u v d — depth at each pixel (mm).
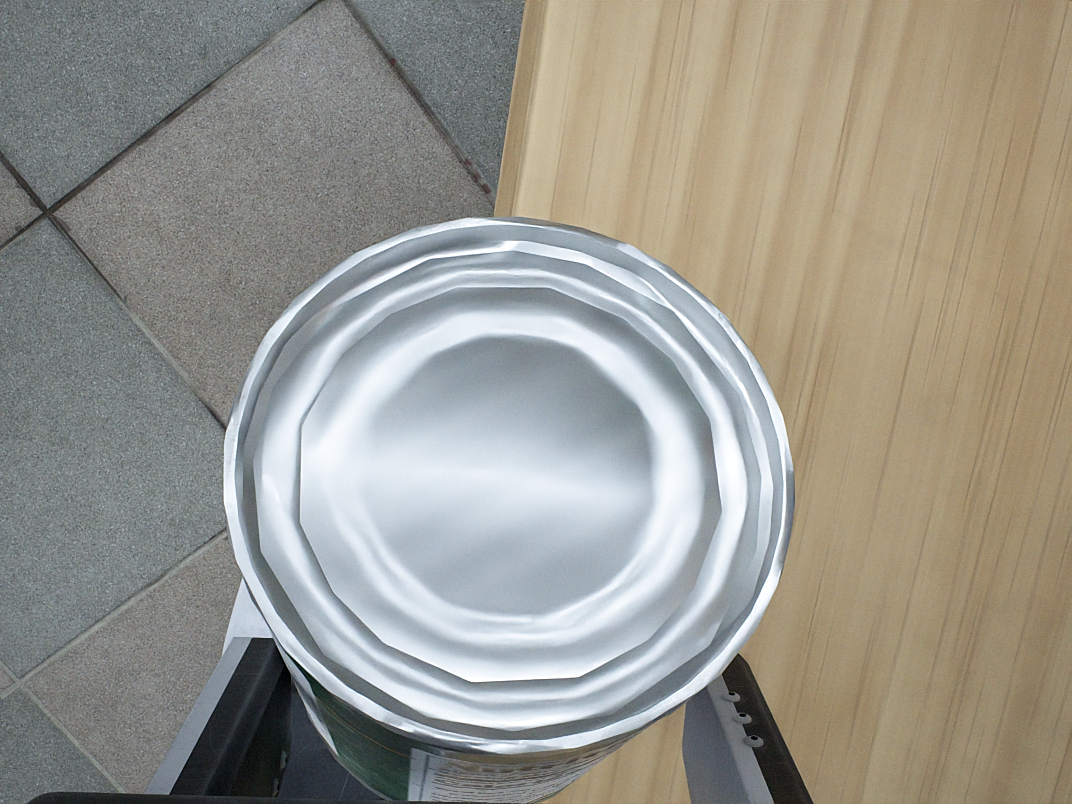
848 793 324
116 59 999
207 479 1092
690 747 183
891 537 307
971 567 311
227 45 1003
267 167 1029
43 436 1071
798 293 290
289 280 1054
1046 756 326
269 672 171
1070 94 283
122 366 1061
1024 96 282
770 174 282
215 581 1116
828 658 314
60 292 1042
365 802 119
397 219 1047
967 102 281
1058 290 294
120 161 1020
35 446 1073
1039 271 293
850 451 301
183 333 1058
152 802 117
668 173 281
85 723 1141
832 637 313
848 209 286
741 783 145
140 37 996
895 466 302
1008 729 323
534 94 276
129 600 1117
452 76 1021
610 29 272
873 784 324
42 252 1032
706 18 273
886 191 285
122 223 1031
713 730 164
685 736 188
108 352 1057
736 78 276
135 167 1021
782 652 313
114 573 1107
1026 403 301
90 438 1075
